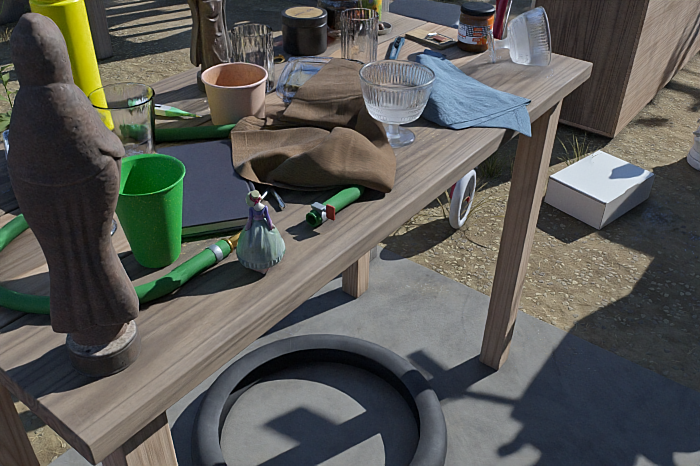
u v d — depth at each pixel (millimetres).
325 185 844
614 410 1558
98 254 538
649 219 2232
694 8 3020
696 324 1810
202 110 1047
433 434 1411
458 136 989
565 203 2237
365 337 1744
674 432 1508
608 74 2548
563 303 1873
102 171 499
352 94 969
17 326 642
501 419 1532
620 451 1464
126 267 721
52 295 550
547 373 1651
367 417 1530
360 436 1486
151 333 638
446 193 2233
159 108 1025
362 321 1794
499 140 1009
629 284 1947
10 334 633
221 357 637
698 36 3354
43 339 629
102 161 494
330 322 1788
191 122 1011
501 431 1504
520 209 1391
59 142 471
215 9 1032
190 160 879
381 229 805
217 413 1453
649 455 1456
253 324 660
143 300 665
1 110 2832
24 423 1498
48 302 646
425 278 1948
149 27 3742
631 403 1576
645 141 2702
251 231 691
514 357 1694
